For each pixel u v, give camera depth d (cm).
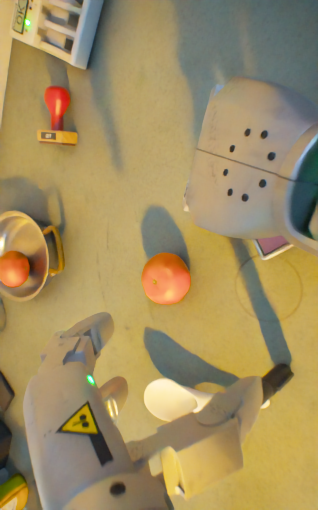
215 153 20.9
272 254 31.7
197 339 39.6
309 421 33.3
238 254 35.2
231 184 19.5
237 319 36.3
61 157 49.0
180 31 35.7
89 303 49.7
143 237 42.2
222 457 17.8
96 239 47.1
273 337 34.2
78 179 47.6
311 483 34.0
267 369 35.1
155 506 12.6
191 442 17.2
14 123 54.4
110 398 27.9
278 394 34.7
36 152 52.2
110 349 48.4
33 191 53.9
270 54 30.9
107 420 16.9
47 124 49.8
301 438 33.9
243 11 31.8
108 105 42.7
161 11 36.7
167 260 36.8
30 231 55.6
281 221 16.2
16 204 57.0
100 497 12.9
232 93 20.1
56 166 49.9
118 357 47.7
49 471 15.0
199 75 35.1
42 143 47.2
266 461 36.5
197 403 37.8
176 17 35.8
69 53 43.3
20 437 66.8
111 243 45.5
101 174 44.9
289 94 17.6
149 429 46.0
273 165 17.0
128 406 47.8
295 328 32.9
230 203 19.5
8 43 52.4
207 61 34.4
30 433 17.0
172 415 40.2
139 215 42.1
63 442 15.6
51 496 14.5
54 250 50.4
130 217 43.0
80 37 40.8
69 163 48.2
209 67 34.4
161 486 14.0
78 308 51.3
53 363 21.2
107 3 40.7
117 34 40.4
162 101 38.1
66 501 14.0
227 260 36.1
